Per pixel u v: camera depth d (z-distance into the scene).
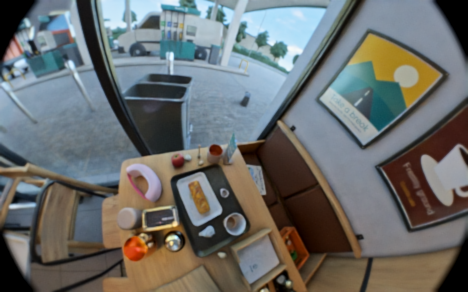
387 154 0.256
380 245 0.207
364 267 0.206
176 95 0.772
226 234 0.361
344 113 0.424
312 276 0.378
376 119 0.284
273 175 0.915
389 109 0.223
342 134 0.460
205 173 0.503
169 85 0.689
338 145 0.489
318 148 0.609
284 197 0.819
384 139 0.266
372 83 0.261
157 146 0.929
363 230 0.318
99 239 0.412
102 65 0.163
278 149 0.861
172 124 0.748
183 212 0.364
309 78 0.558
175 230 0.313
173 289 0.169
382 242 0.204
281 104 0.780
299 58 0.580
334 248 0.414
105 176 0.749
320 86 0.519
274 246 0.346
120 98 0.289
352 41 0.266
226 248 0.328
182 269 0.233
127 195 0.313
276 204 0.816
